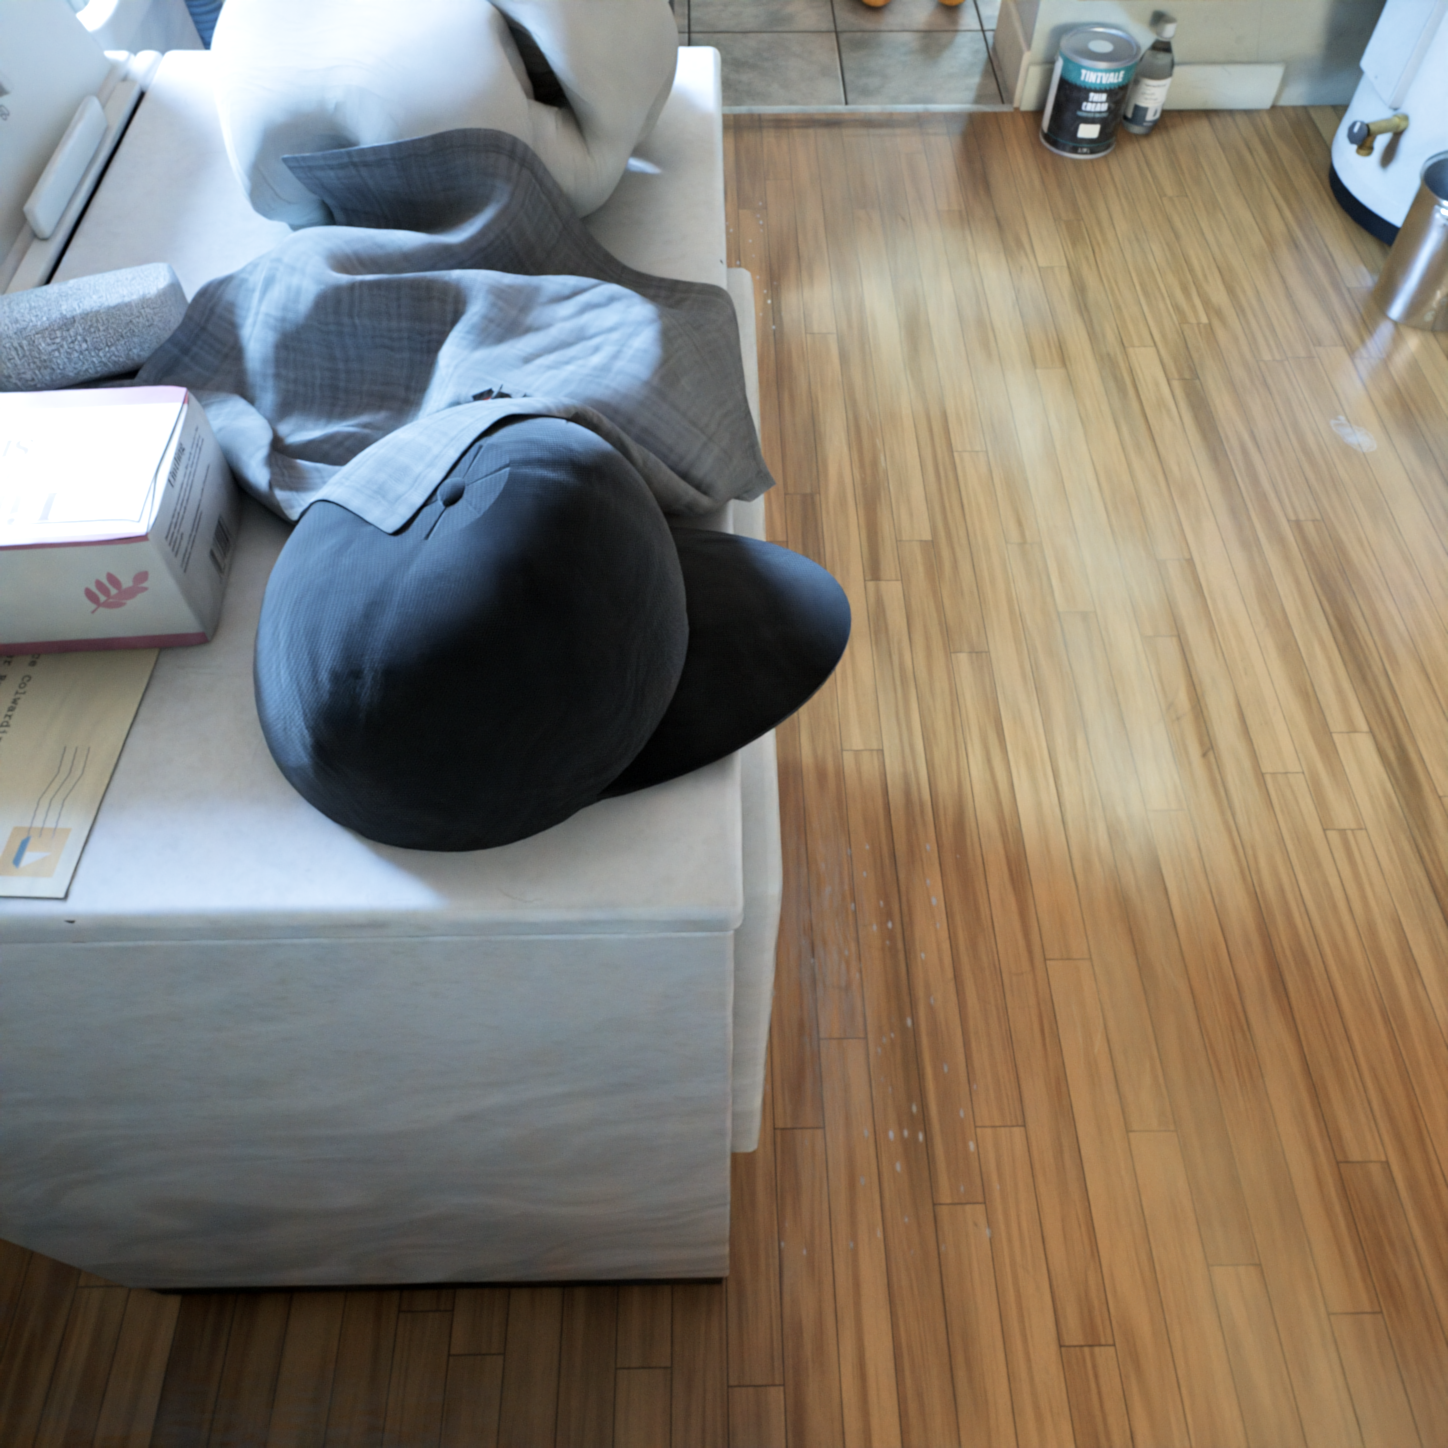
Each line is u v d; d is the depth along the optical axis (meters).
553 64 0.628
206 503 0.531
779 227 2.301
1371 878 1.501
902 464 1.927
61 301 0.598
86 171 0.746
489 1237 0.974
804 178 2.398
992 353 2.087
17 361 0.597
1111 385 2.039
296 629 0.444
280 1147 0.732
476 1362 1.190
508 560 0.421
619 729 0.464
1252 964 1.435
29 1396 1.173
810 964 1.434
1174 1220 1.268
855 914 1.471
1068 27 2.420
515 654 0.421
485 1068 0.612
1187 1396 1.175
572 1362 1.191
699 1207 0.895
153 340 0.615
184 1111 0.665
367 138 0.605
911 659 1.699
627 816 0.484
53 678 0.521
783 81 2.615
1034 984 1.420
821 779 1.584
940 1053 1.372
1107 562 1.806
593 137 0.641
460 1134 0.715
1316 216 2.326
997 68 2.649
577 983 0.517
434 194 0.621
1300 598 1.766
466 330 0.575
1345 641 1.720
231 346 0.637
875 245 2.268
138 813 0.484
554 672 0.430
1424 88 2.072
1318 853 1.522
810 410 2.001
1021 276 2.214
